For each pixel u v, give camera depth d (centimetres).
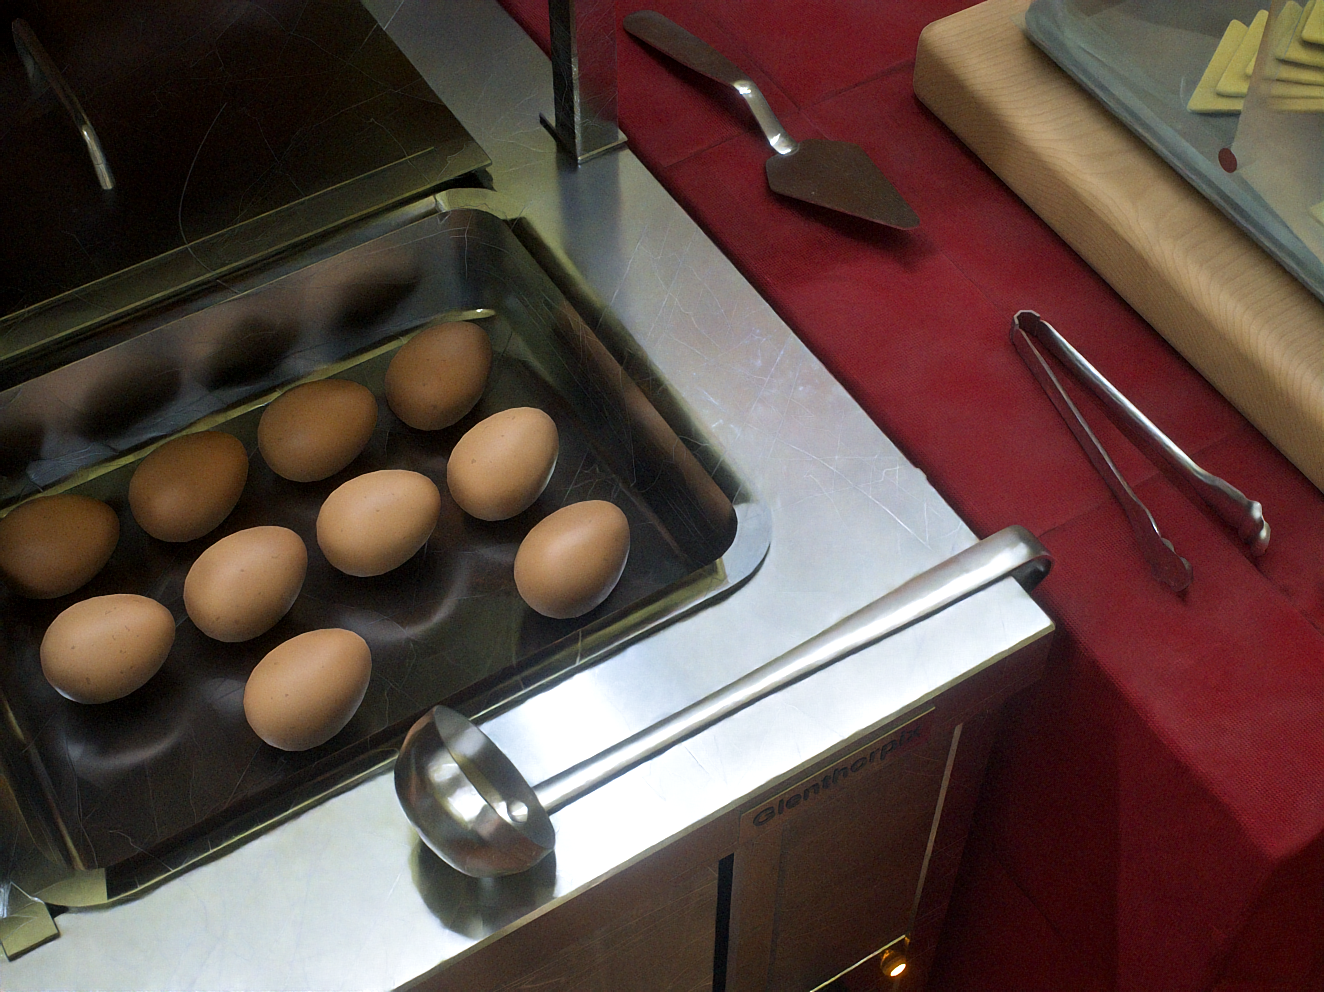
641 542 83.2
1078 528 82.6
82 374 81.8
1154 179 89.2
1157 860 80.8
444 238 88.1
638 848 67.4
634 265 85.5
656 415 79.7
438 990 65.7
